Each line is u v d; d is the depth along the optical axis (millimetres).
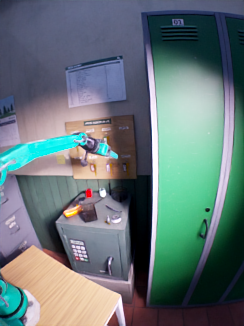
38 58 942
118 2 719
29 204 1404
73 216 872
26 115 1107
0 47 960
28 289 464
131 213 1043
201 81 436
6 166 318
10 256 1101
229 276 662
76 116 1028
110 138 1006
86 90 952
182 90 460
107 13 759
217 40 374
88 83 935
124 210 899
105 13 761
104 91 932
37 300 423
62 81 968
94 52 866
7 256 1071
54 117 1063
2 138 1226
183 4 645
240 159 480
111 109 966
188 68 432
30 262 607
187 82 448
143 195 1106
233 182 511
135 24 758
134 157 1012
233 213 548
